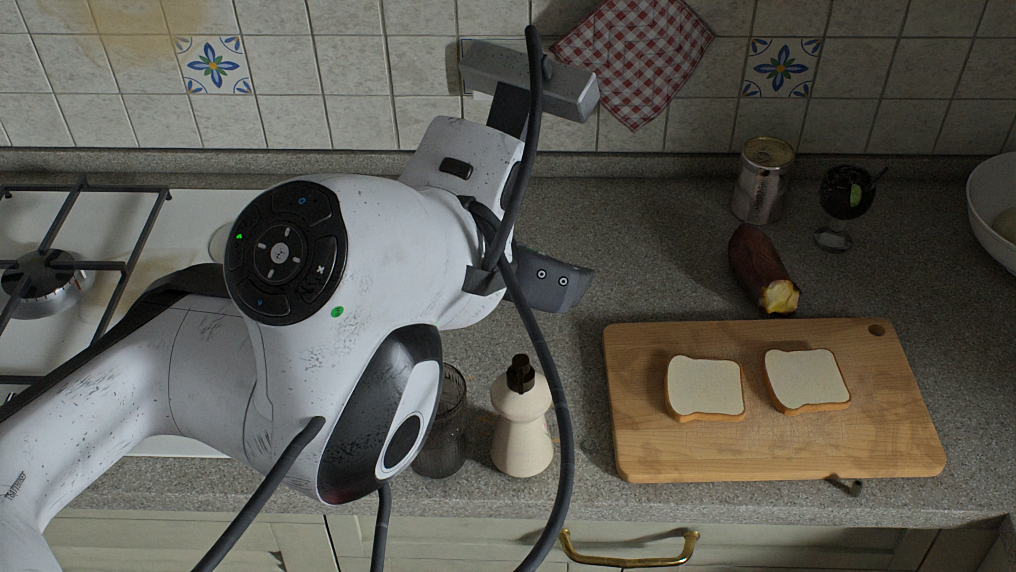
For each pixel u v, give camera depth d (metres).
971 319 1.286
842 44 1.343
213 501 1.121
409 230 0.487
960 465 1.123
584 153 1.493
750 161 1.363
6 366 1.248
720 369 1.193
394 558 1.260
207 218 1.451
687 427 1.146
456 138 0.587
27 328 1.296
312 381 0.475
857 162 1.475
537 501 1.098
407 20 1.341
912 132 1.442
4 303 1.326
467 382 1.223
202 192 1.496
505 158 0.574
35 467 0.448
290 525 1.210
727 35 1.340
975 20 1.310
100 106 1.462
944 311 1.298
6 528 0.381
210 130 1.486
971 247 1.386
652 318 1.297
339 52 1.381
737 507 1.090
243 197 1.485
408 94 1.427
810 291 1.329
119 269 1.324
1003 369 1.224
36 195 1.497
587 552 1.230
